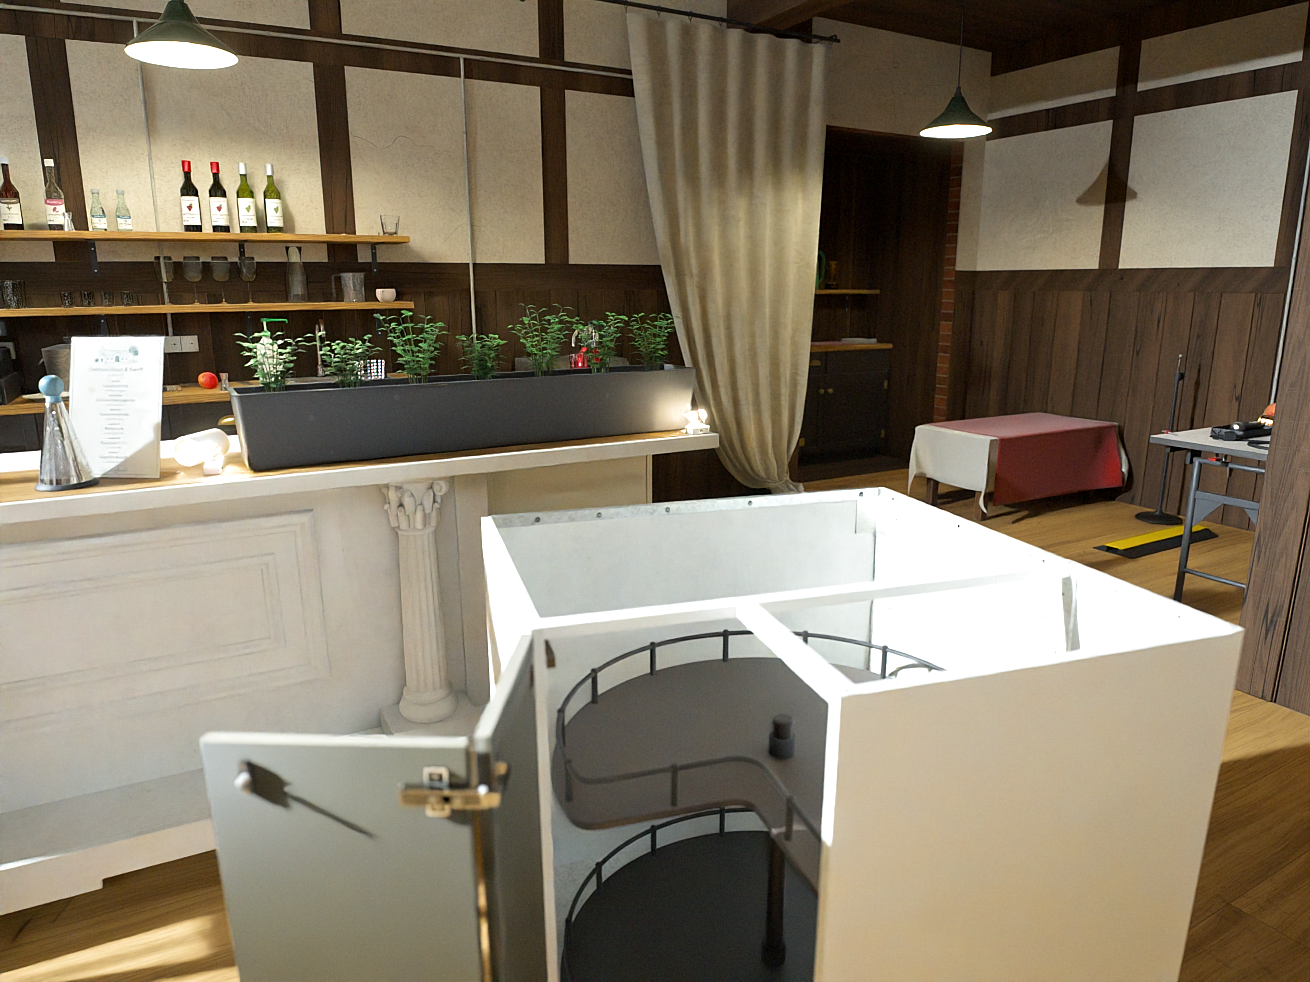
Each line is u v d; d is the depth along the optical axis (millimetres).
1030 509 5228
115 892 1886
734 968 1511
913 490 5730
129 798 1900
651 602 1767
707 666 1761
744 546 1801
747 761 1290
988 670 972
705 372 4888
